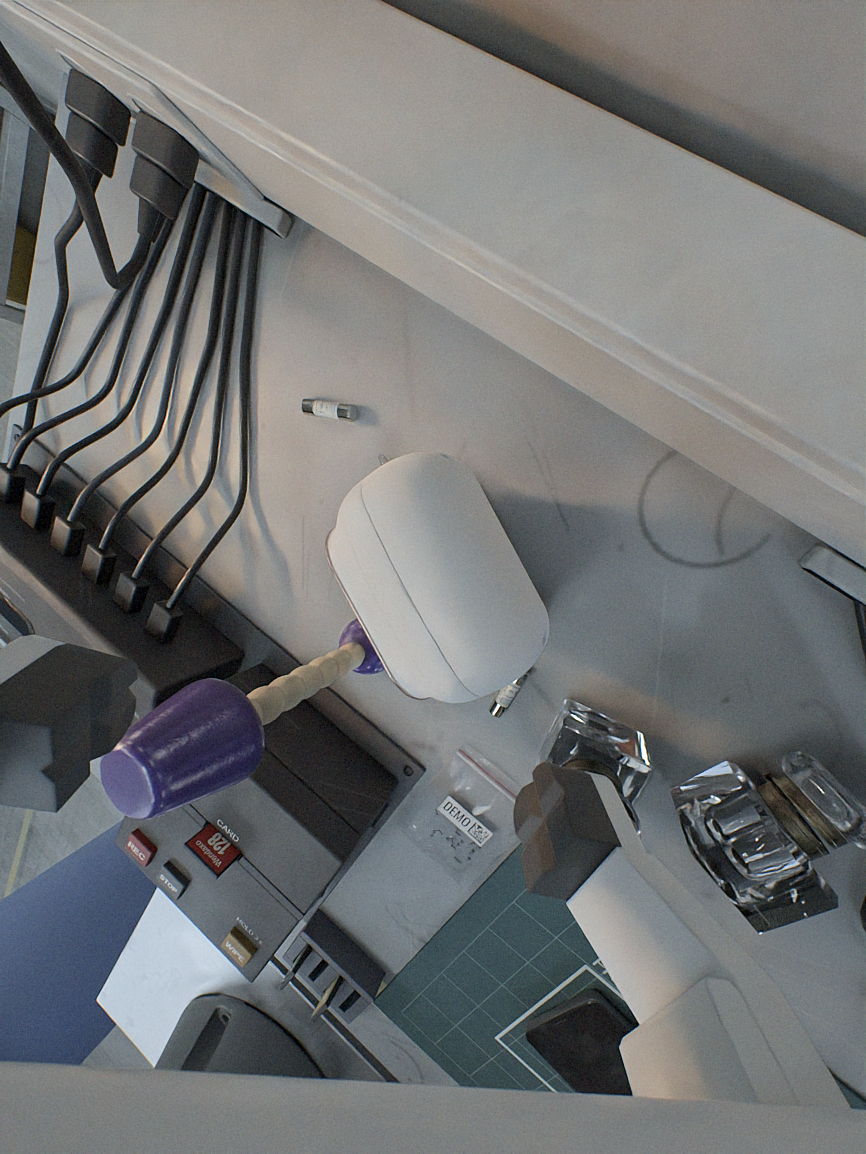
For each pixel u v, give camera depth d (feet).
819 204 0.425
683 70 0.390
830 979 0.762
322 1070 1.428
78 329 1.051
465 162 0.439
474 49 0.417
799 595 0.662
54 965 3.056
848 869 0.716
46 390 1.047
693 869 0.805
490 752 0.901
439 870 1.011
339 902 1.149
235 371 0.924
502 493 0.784
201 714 0.485
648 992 0.205
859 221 0.416
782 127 0.383
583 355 0.515
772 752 0.719
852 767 0.684
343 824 0.804
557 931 0.923
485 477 0.788
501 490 0.783
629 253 0.408
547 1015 0.955
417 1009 1.117
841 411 0.379
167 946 1.598
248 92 0.500
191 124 0.636
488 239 0.446
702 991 0.169
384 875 1.074
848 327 0.367
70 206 0.984
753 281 0.382
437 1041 1.116
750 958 0.188
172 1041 1.485
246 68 0.495
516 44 0.469
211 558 1.055
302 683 0.690
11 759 0.172
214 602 1.062
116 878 3.625
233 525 1.011
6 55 0.342
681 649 0.735
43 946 3.087
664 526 0.706
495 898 0.961
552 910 0.917
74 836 6.359
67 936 3.195
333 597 0.956
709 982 0.171
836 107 0.346
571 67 0.454
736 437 0.456
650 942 0.205
